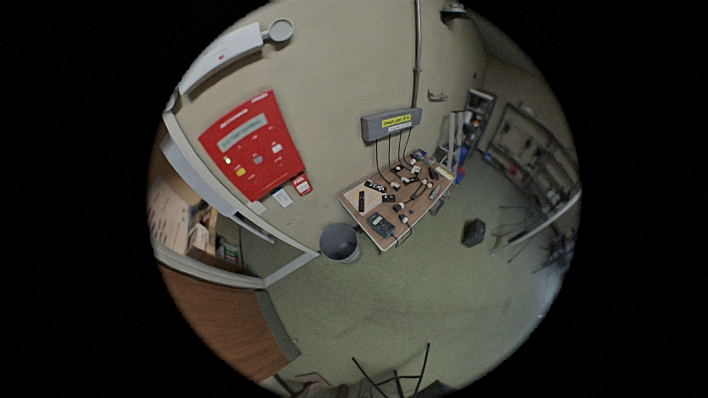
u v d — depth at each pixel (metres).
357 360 0.550
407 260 1.272
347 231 1.191
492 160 2.122
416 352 0.550
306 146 0.534
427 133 1.180
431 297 0.960
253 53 0.118
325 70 0.330
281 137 0.372
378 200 0.854
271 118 0.302
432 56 0.473
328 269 1.266
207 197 0.531
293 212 0.736
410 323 0.811
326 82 0.375
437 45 0.392
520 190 1.586
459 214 1.549
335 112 0.505
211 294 0.292
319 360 0.516
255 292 0.819
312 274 1.225
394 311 0.927
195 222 0.744
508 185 1.787
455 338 0.542
